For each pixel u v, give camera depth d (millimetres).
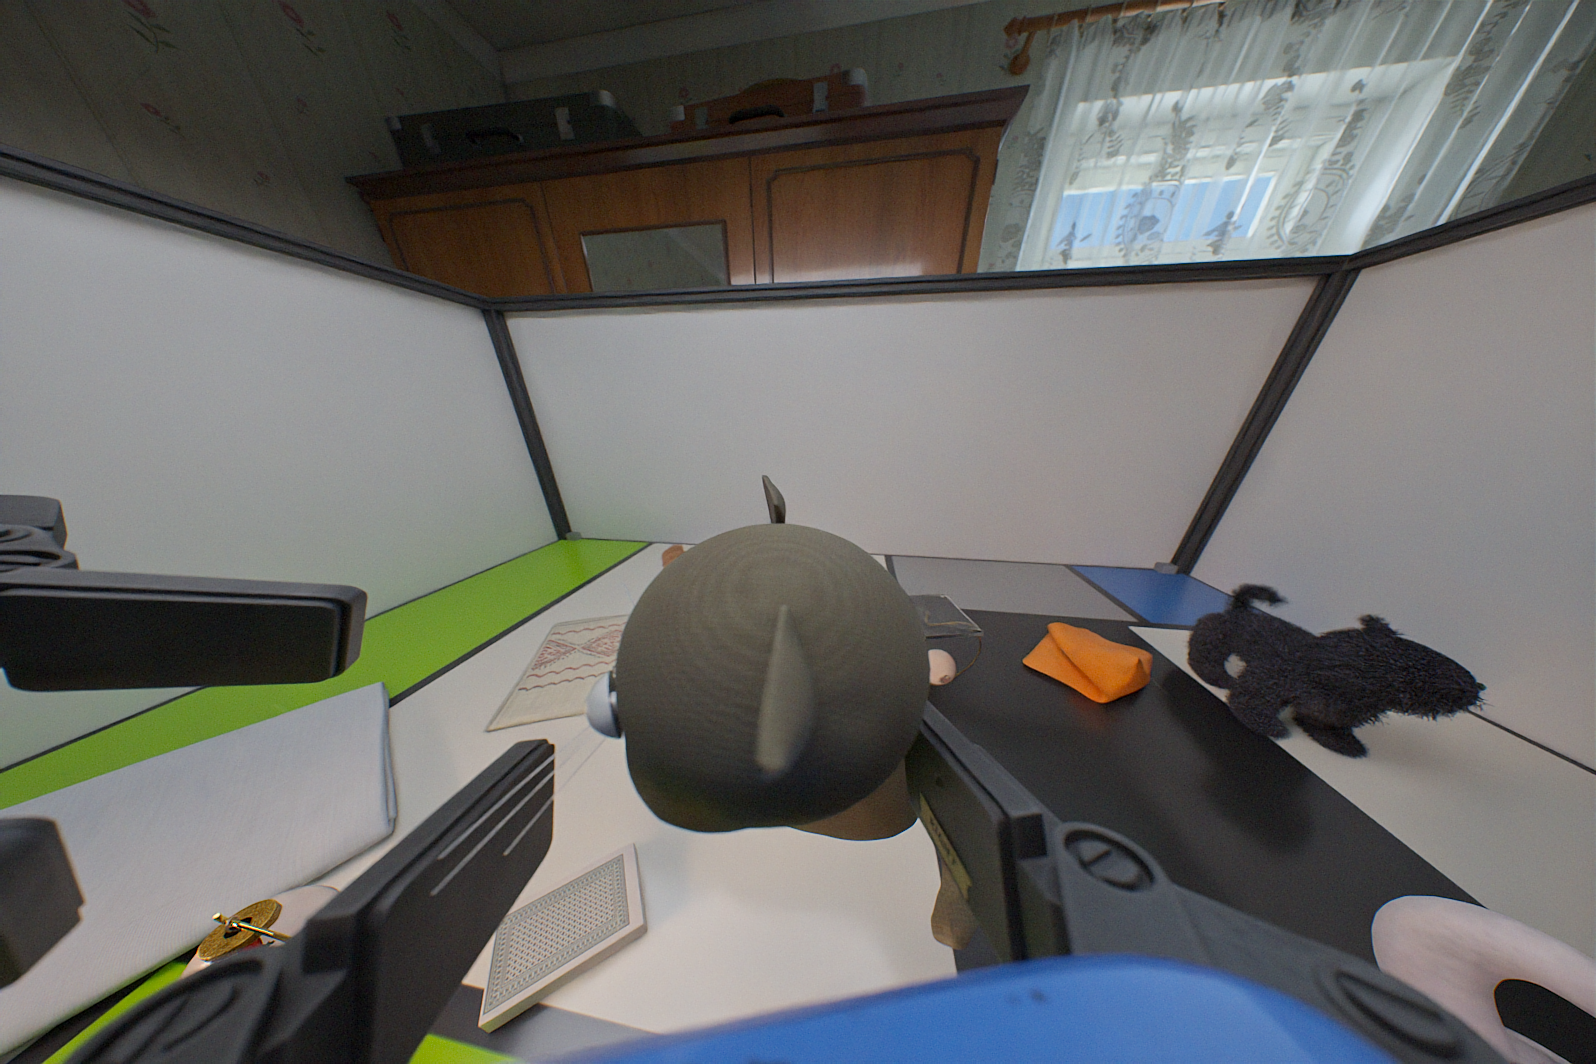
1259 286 630
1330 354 615
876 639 56
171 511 461
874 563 74
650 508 1010
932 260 805
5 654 59
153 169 699
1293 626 453
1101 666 468
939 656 460
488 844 60
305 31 865
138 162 684
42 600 57
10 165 350
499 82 1297
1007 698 473
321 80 895
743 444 890
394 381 672
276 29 824
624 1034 216
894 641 58
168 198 429
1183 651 568
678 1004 227
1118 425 754
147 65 686
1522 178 1022
